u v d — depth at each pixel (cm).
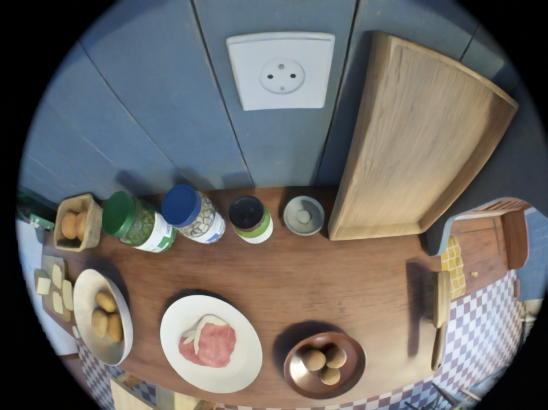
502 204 51.7
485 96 10.8
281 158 27.7
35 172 16.7
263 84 14.6
